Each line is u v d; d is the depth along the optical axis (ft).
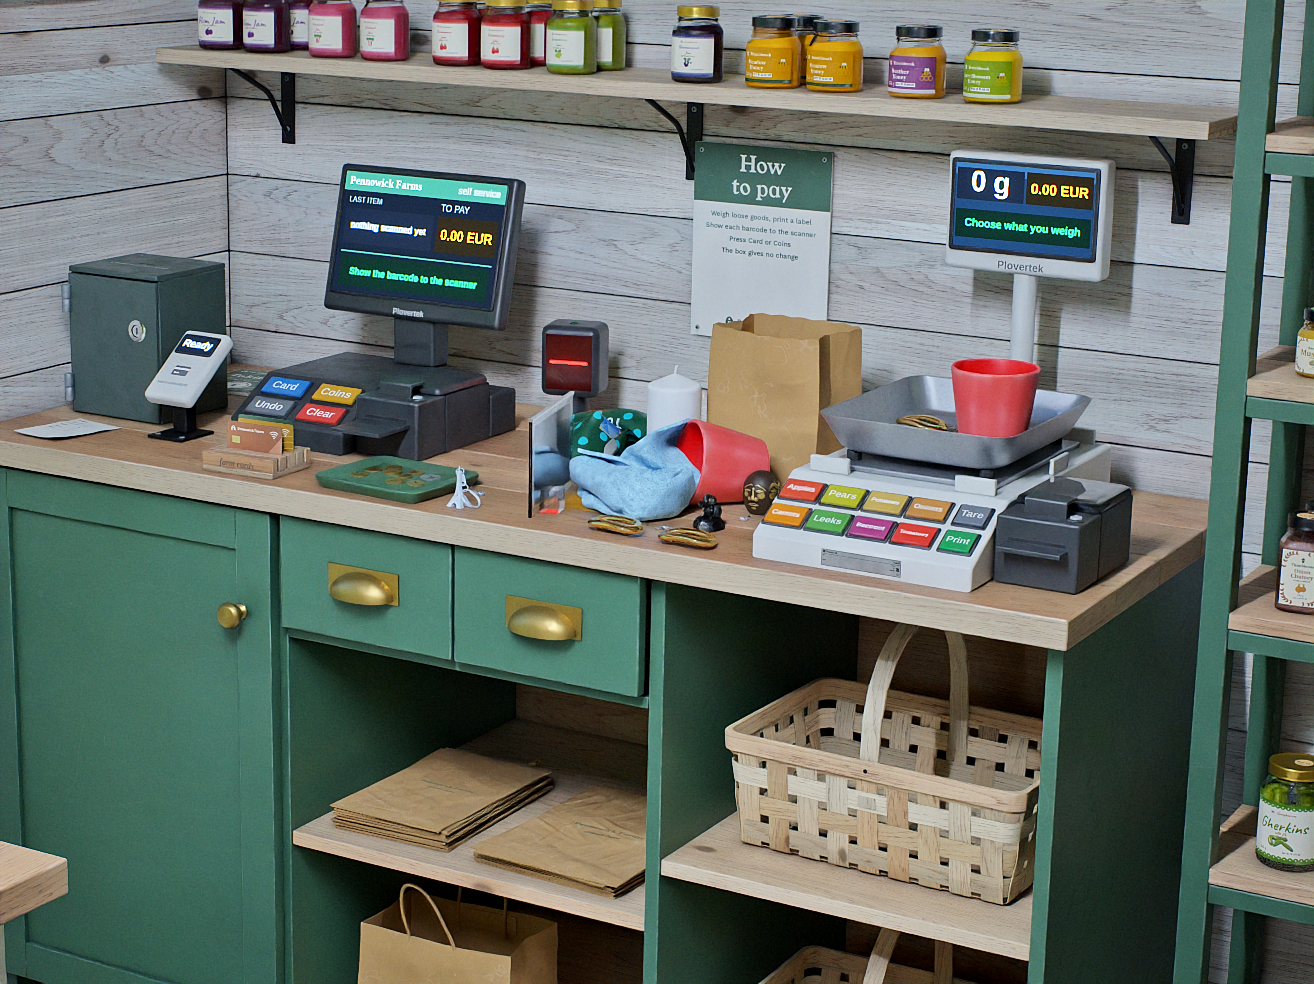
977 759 10.834
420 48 12.460
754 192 11.695
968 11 11.047
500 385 12.622
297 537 10.904
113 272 11.887
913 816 10.088
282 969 11.497
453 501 10.566
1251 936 11.076
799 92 10.819
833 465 10.064
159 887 11.739
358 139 12.746
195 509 11.148
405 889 12.213
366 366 12.023
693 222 11.881
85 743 11.787
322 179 12.903
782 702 10.848
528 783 11.676
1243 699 11.057
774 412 10.954
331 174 12.869
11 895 7.357
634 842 11.102
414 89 12.524
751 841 10.556
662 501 10.337
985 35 10.426
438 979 11.467
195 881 11.621
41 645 11.800
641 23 11.838
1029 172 10.614
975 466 9.901
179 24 12.710
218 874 11.544
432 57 11.786
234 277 13.302
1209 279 10.761
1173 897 10.994
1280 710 10.887
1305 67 10.223
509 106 12.277
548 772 11.827
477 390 11.657
